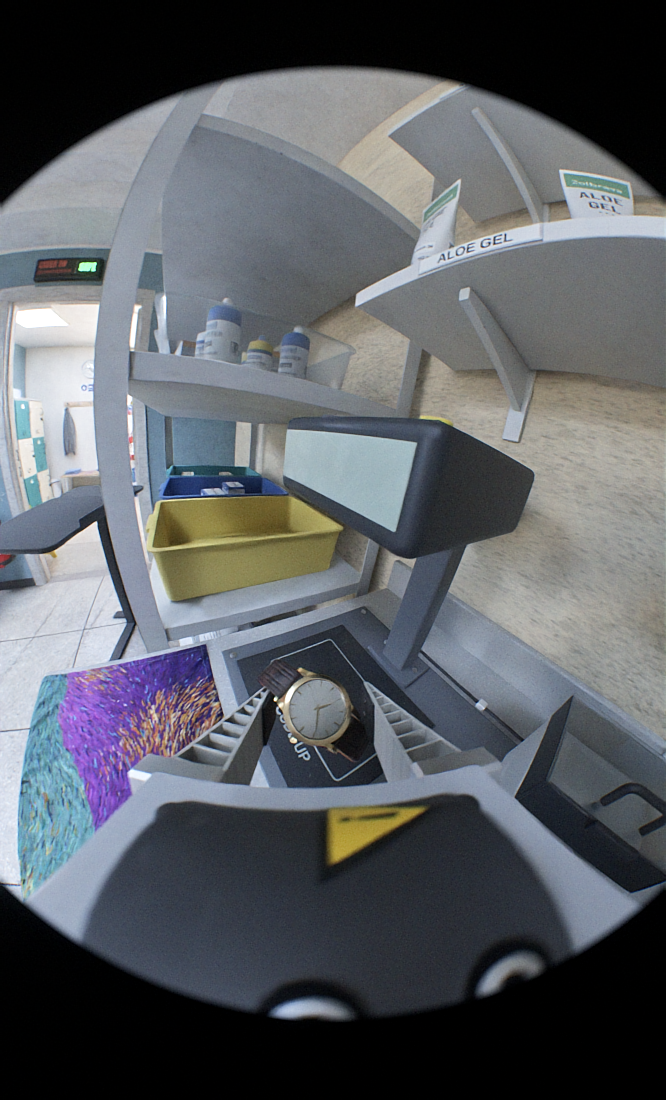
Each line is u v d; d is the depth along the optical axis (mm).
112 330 140
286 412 435
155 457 1484
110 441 184
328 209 201
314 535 467
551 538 263
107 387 162
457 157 97
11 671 642
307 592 455
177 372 197
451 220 125
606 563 207
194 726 197
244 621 384
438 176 137
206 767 52
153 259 853
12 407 793
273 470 1083
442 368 355
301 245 288
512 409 269
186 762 52
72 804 88
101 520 941
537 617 283
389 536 92
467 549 370
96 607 1251
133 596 257
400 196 292
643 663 163
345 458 109
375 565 567
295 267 355
